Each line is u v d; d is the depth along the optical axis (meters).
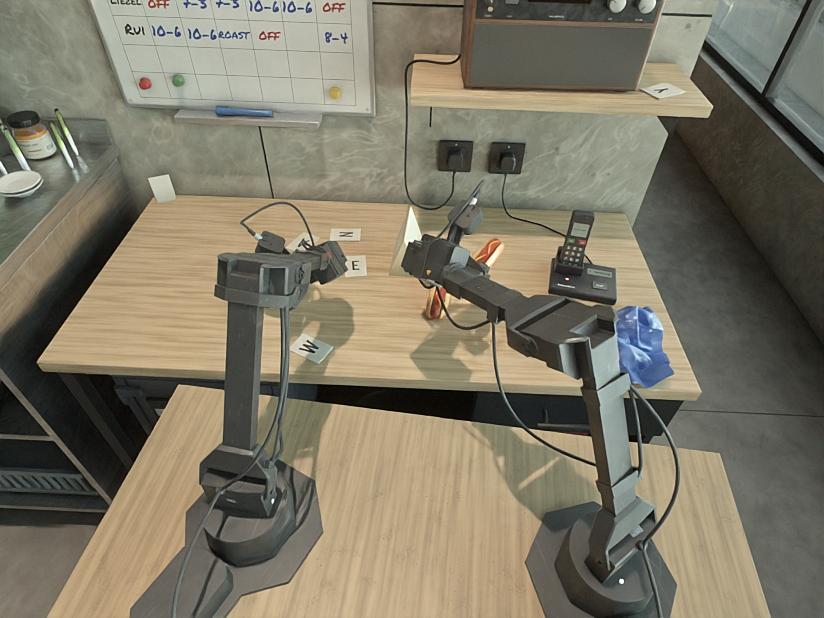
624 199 1.405
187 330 1.088
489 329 1.111
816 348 2.104
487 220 1.393
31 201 1.146
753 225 2.600
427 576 0.776
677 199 2.860
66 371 1.036
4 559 1.466
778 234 2.414
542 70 0.994
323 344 1.066
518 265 1.263
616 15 0.928
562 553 0.753
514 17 0.931
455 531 0.824
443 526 0.829
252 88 1.218
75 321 1.099
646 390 1.009
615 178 1.363
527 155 1.327
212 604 0.711
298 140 1.321
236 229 1.339
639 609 0.718
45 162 1.263
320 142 1.323
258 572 0.766
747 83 2.811
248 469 0.672
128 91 1.234
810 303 2.198
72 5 1.123
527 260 1.278
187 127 1.308
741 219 2.700
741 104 2.743
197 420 0.956
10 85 1.250
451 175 1.375
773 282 2.386
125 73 1.204
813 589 1.460
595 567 0.698
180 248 1.279
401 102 1.243
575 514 0.839
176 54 1.171
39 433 1.190
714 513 0.855
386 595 0.756
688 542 0.820
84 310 1.122
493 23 0.938
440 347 1.072
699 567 0.794
